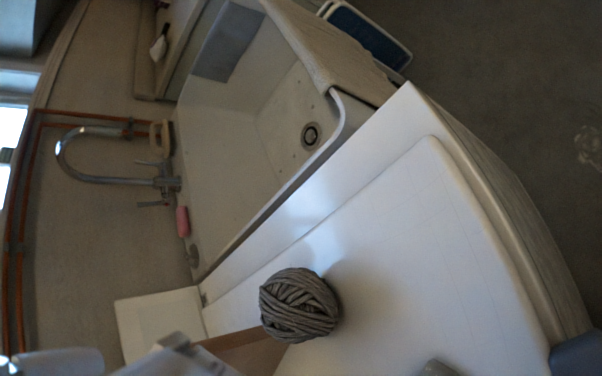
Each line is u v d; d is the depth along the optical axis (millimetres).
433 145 181
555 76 673
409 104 217
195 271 689
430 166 181
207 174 795
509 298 132
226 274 441
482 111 904
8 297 388
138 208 744
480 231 152
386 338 196
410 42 1138
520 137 792
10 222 454
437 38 1033
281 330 202
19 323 364
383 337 198
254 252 380
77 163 688
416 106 212
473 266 153
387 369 191
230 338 232
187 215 714
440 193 175
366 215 221
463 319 153
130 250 661
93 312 512
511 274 135
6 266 403
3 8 598
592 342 86
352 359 219
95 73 908
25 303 416
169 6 1088
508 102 822
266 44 804
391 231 203
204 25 843
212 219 718
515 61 786
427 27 1066
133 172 798
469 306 151
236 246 560
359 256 224
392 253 201
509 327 128
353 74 423
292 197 325
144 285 632
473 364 141
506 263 138
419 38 1101
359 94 389
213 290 480
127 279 612
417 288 182
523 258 144
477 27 888
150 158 867
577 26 577
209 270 641
